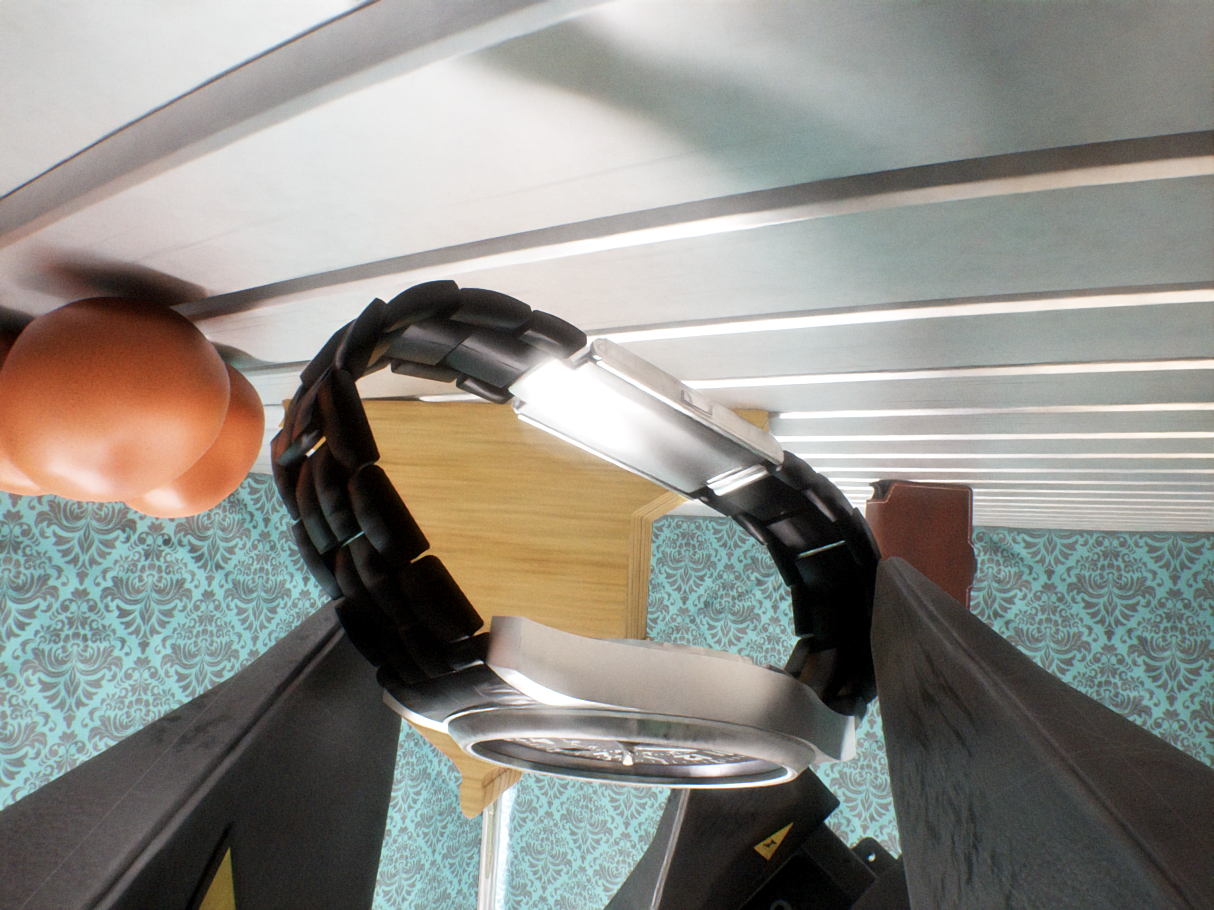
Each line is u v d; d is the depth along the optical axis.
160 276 0.152
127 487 0.168
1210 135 0.082
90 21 0.070
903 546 0.427
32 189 0.130
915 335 0.159
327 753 0.069
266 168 0.103
